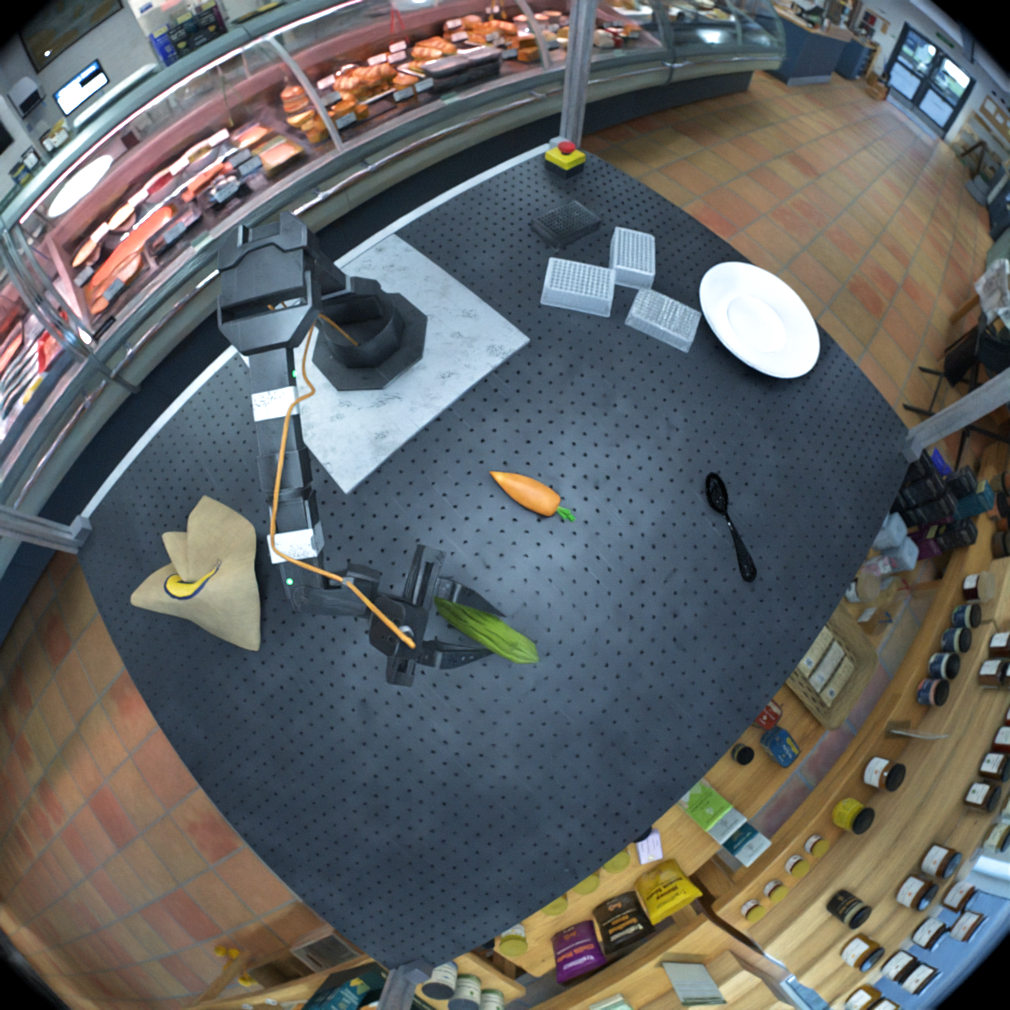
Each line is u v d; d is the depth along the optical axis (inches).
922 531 37.73
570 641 25.94
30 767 50.60
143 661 25.72
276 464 15.62
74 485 58.31
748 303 30.49
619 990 22.44
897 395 66.26
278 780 23.93
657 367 29.97
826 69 100.48
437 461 28.95
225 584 23.54
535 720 24.87
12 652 57.14
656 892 27.87
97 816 49.59
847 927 16.63
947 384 67.20
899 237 79.02
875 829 22.05
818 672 34.68
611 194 34.49
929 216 84.38
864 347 68.92
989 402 18.34
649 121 86.17
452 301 31.10
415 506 28.02
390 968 19.98
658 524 27.42
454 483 28.30
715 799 29.33
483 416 29.30
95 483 62.75
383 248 32.71
